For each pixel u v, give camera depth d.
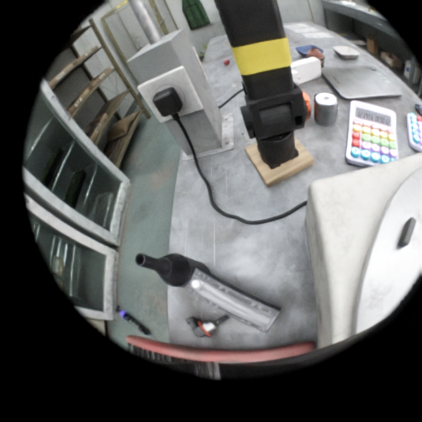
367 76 0.397
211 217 0.310
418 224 0.096
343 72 0.429
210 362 0.159
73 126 1.017
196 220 0.314
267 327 0.148
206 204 0.328
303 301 0.195
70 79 1.402
